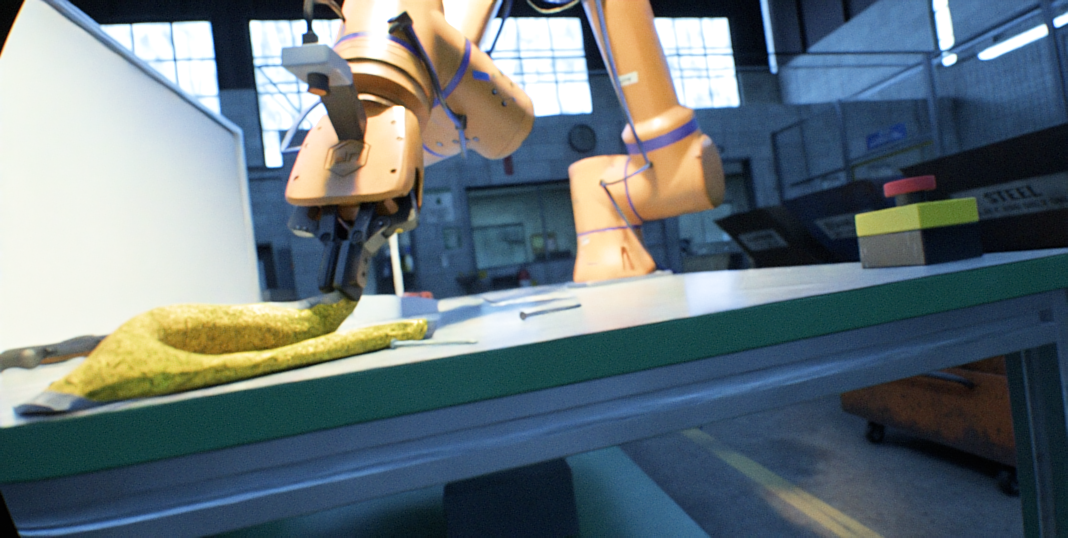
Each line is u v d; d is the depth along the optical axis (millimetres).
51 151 966
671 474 1797
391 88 419
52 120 976
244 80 8468
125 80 1242
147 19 8076
